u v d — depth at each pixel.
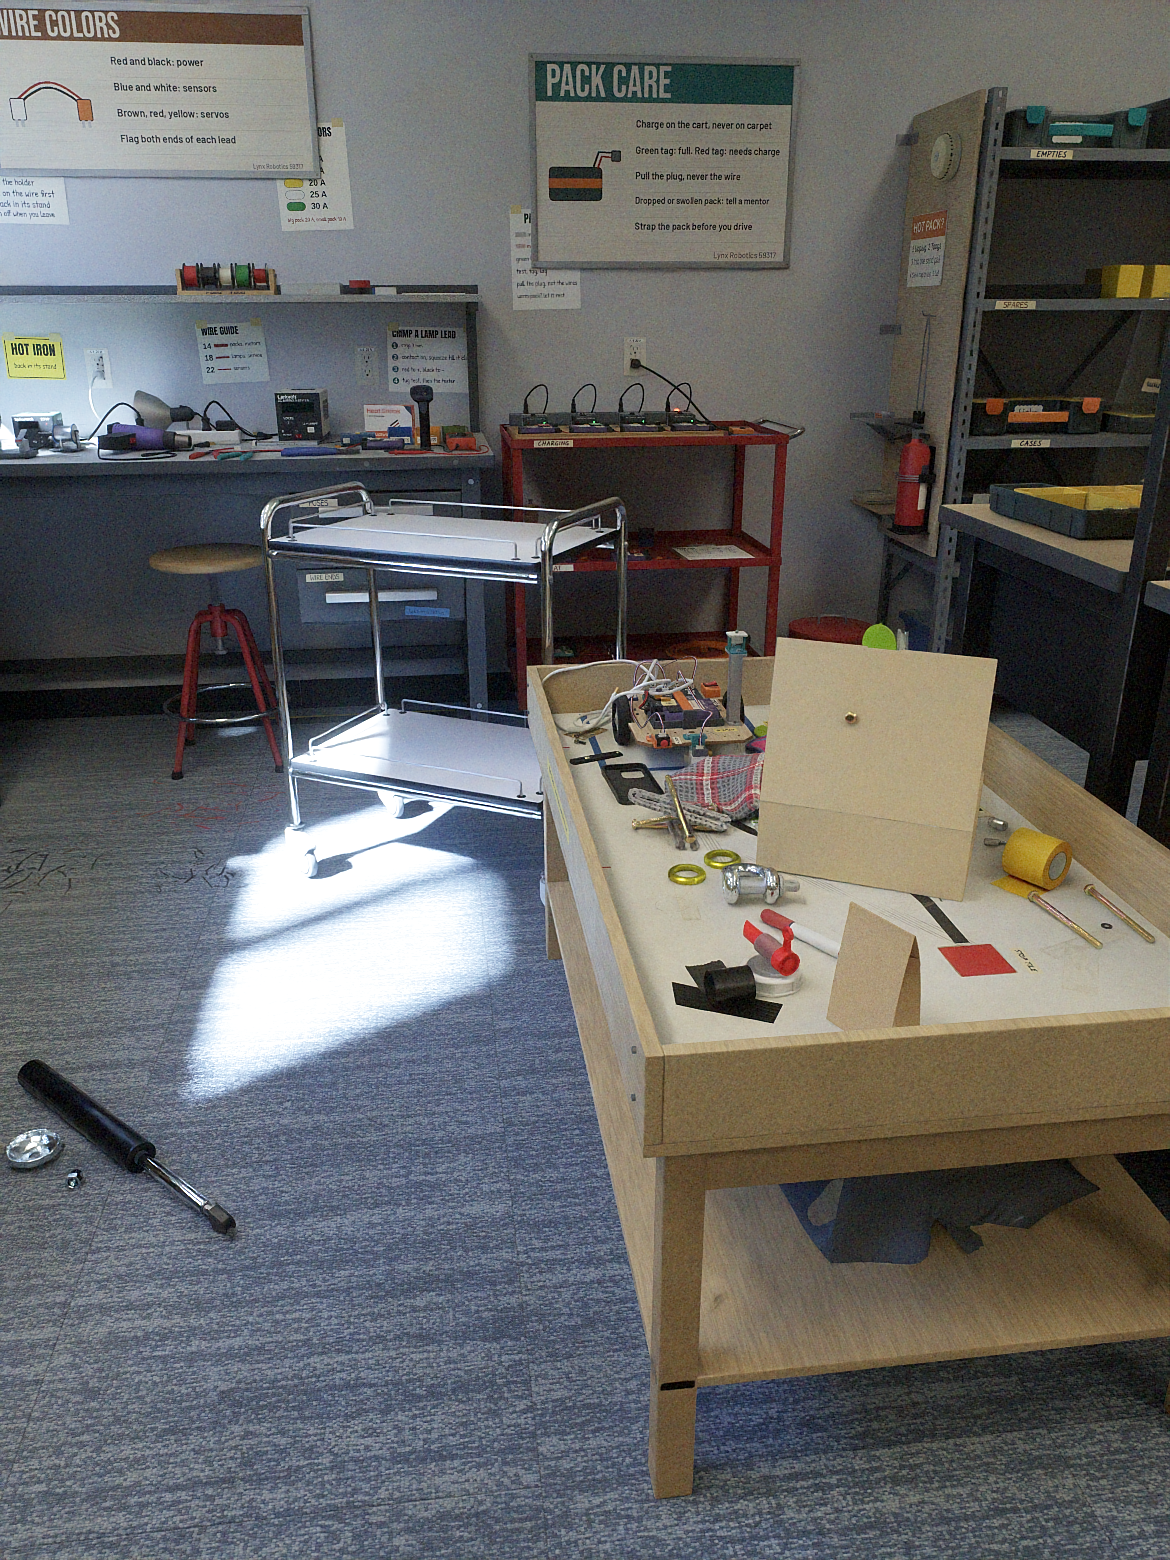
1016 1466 1.373
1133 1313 1.353
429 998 2.317
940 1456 1.385
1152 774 1.709
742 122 3.530
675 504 3.931
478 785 2.575
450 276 3.592
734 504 3.910
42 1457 1.389
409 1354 1.524
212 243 3.481
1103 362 3.932
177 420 3.515
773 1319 1.348
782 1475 1.364
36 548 3.734
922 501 3.580
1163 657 1.872
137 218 3.433
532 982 2.371
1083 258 3.801
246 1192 1.807
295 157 3.420
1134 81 3.627
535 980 2.378
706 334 3.745
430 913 2.646
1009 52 3.555
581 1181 1.827
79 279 3.472
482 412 3.748
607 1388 1.475
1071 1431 1.415
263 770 3.481
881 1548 1.282
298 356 3.622
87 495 3.083
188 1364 1.511
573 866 1.615
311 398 3.405
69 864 2.890
